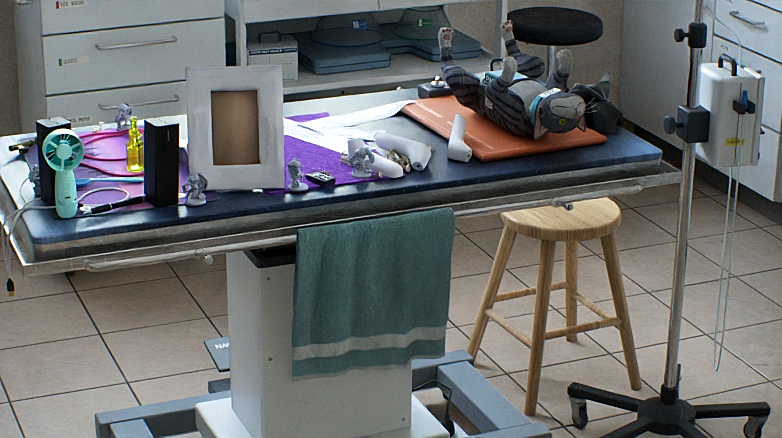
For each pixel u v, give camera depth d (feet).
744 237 15.848
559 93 10.317
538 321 12.201
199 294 14.452
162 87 14.396
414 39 16.163
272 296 10.497
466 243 15.652
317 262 9.603
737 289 14.628
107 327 13.767
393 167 10.014
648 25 17.614
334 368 9.857
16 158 10.366
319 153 10.446
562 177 10.342
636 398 11.884
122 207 9.506
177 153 9.441
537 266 15.121
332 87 15.295
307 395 10.867
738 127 10.769
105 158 10.293
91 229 9.192
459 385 12.037
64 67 13.967
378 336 9.931
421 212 9.806
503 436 11.280
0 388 12.651
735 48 16.082
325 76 15.480
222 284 14.669
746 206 16.678
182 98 14.509
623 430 11.416
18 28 14.942
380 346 9.953
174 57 14.343
